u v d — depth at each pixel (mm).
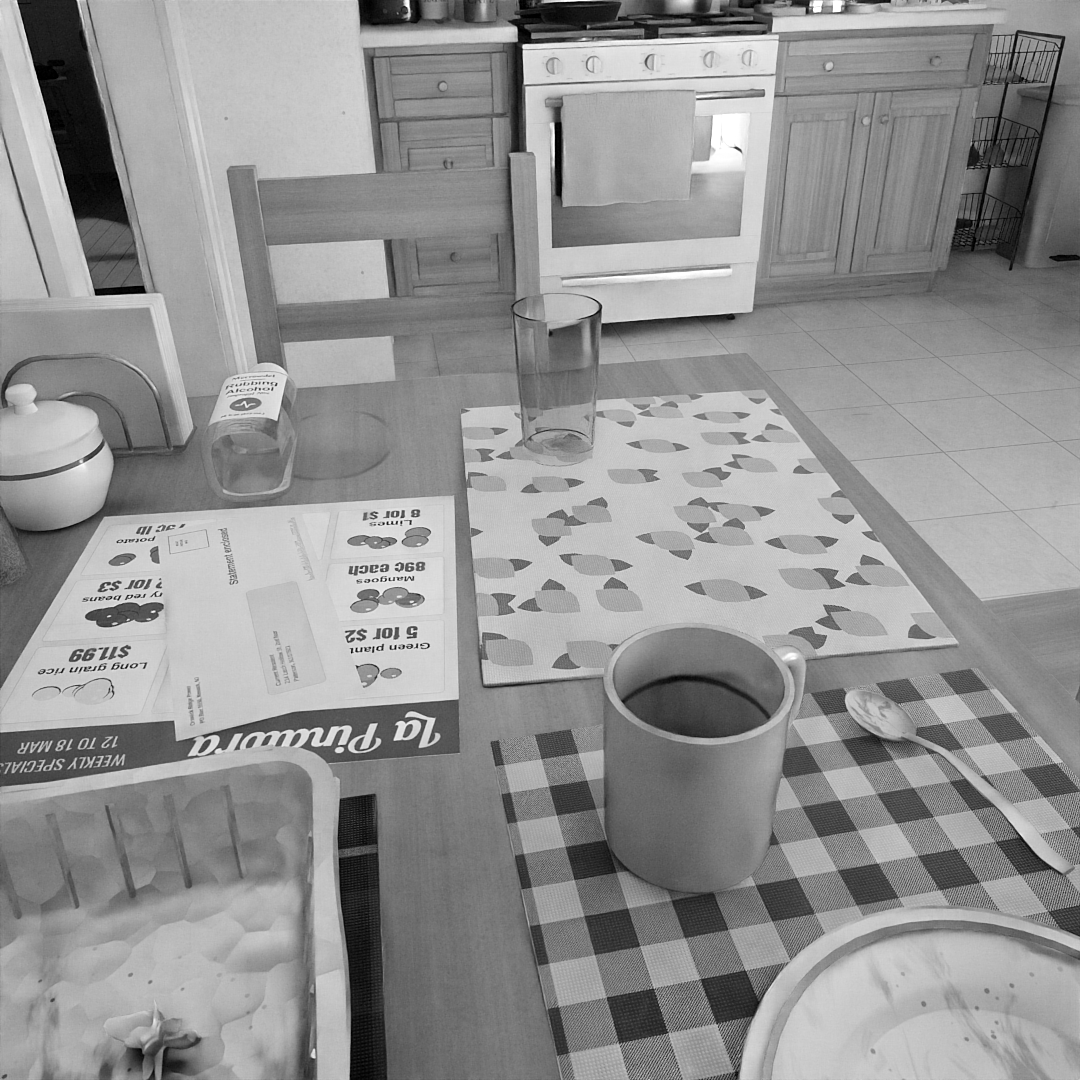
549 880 450
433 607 640
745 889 444
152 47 1933
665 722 484
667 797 409
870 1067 367
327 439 866
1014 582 1971
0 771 521
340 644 607
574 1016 393
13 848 418
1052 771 502
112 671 591
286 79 2087
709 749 390
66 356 797
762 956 415
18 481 698
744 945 419
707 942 421
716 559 679
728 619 619
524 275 1245
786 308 3447
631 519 729
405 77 2858
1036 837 458
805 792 493
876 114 3117
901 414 2669
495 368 3022
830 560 675
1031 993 385
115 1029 372
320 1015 326
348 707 559
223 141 2130
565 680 577
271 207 1184
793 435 845
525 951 422
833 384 2857
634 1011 395
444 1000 404
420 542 711
